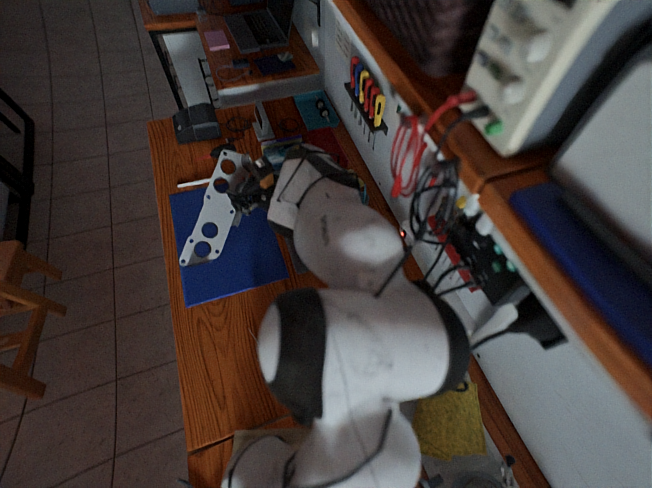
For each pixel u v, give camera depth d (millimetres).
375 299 355
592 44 258
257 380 949
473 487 842
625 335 241
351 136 1466
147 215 2187
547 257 280
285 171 679
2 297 1602
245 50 1715
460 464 864
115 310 1859
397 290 383
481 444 880
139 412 1609
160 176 1325
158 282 1949
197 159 1340
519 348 804
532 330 386
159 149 1399
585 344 266
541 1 260
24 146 2409
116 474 1496
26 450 1551
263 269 1126
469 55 390
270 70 1662
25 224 2095
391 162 459
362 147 1381
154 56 3080
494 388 948
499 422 915
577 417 704
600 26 248
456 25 355
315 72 1691
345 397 323
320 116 1537
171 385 1670
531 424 842
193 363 968
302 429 881
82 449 1541
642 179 257
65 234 2096
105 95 2777
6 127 2530
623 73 255
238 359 977
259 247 1170
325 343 310
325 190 499
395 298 369
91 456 1528
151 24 1872
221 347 993
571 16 244
